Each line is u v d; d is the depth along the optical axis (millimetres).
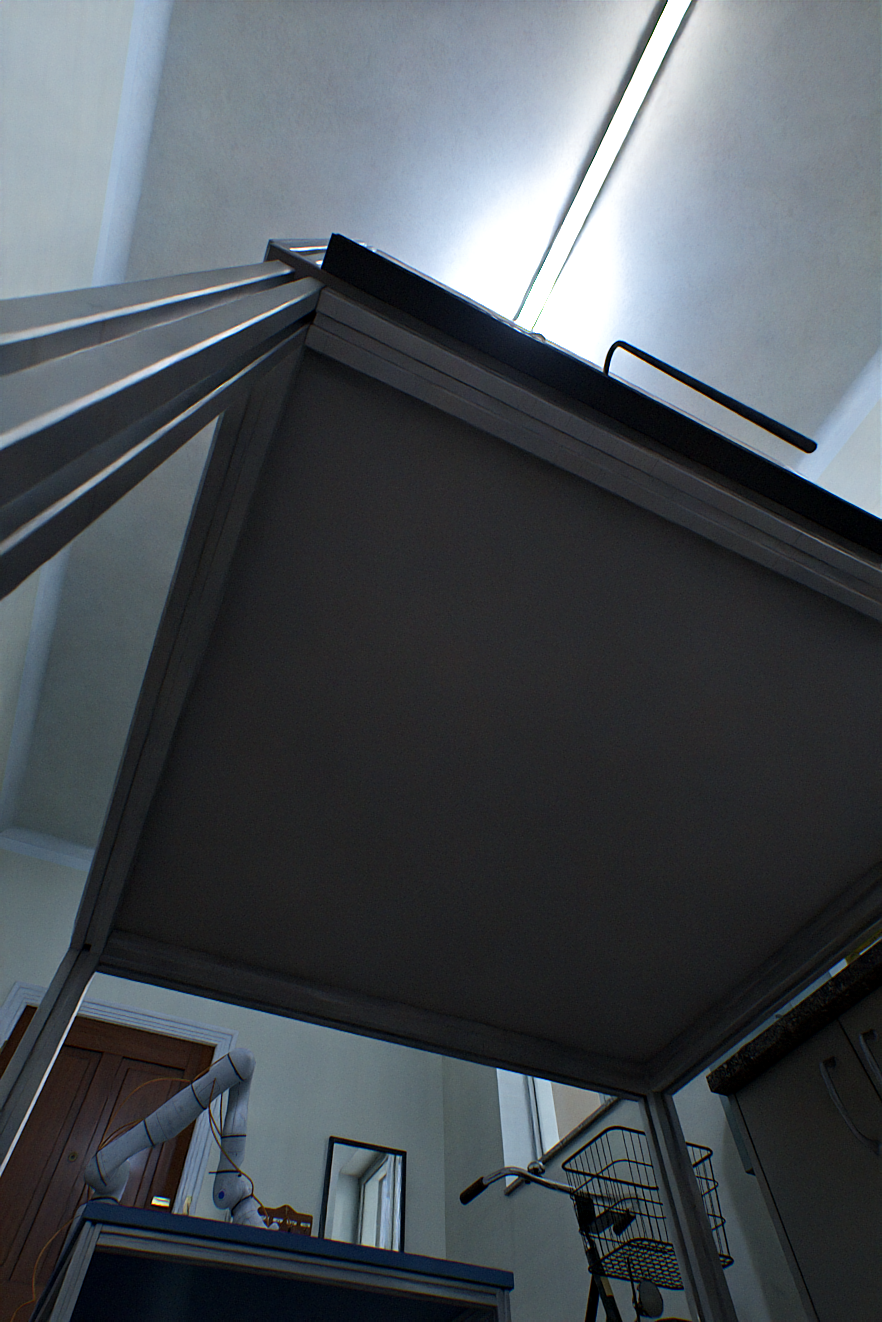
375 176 2284
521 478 730
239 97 2176
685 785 963
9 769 3530
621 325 2528
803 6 2089
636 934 1138
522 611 815
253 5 2069
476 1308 1616
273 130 2219
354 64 2137
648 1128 1286
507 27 2098
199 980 1112
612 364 2598
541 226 2362
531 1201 2725
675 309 2502
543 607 812
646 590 802
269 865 1040
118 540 2950
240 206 2324
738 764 944
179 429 294
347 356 620
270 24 2090
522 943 1147
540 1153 3062
